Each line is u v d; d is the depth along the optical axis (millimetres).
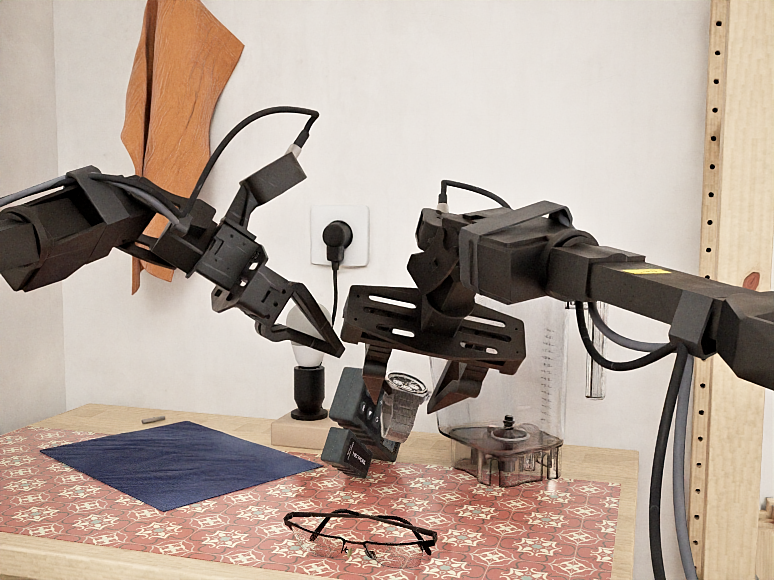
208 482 943
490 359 695
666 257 1063
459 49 1111
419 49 1126
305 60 1172
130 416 1232
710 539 779
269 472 979
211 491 915
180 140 1150
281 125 1191
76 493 910
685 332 435
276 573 723
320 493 915
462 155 1123
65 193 636
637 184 1065
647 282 463
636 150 1061
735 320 387
